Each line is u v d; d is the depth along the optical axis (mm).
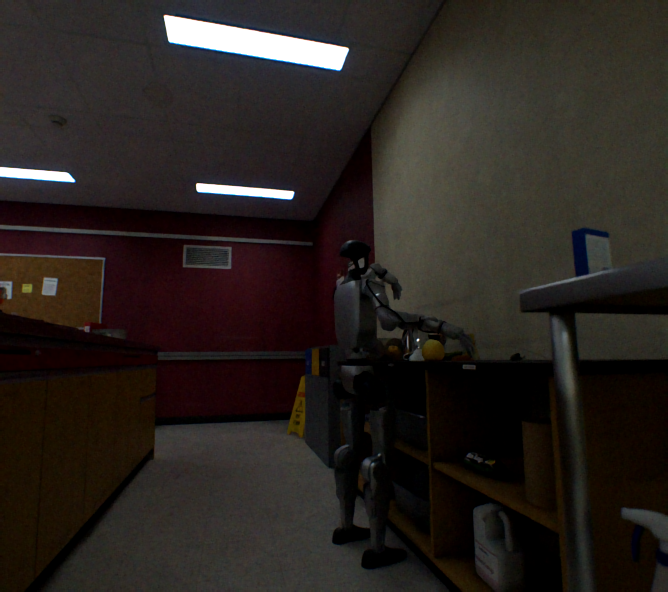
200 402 5038
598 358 1227
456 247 2041
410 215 2583
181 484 2548
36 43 2411
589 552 626
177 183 4416
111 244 5017
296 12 2236
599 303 759
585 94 1286
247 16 2257
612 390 899
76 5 2157
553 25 1421
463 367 1185
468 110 1948
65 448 1469
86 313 4831
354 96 2981
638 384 921
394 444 1725
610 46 1198
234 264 5369
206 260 5277
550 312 696
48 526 1334
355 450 1776
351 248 1740
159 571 1488
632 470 885
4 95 2881
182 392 5001
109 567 1517
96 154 3751
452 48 2100
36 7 2158
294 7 2203
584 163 1288
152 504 2192
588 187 1273
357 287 1672
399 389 2027
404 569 1485
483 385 1483
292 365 5386
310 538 1759
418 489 1844
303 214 5446
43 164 3919
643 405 916
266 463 3059
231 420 5099
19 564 1145
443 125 2184
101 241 4992
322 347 3244
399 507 1789
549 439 955
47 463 1323
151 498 2288
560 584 1174
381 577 1433
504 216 1677
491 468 1184
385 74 2747
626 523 863
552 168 1421
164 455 3334
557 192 1398
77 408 1582
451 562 1319
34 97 2914
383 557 1520
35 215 4841
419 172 2465
